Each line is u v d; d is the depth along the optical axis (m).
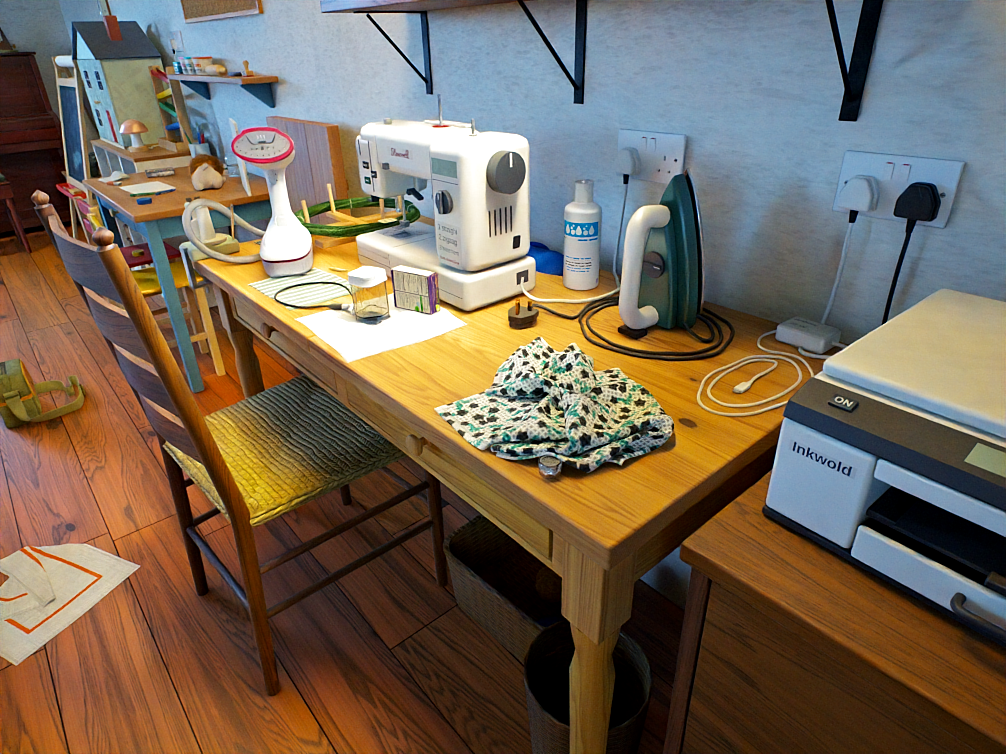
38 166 4.552
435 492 1.382
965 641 0.497
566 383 0.786
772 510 0.622
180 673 1.329
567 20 1.184
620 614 0.720
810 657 0.546
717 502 0.822
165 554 1.645
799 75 0.903
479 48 1.389
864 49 0.828
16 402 2.175
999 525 0.461
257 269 1.359
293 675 1.316
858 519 0.553
